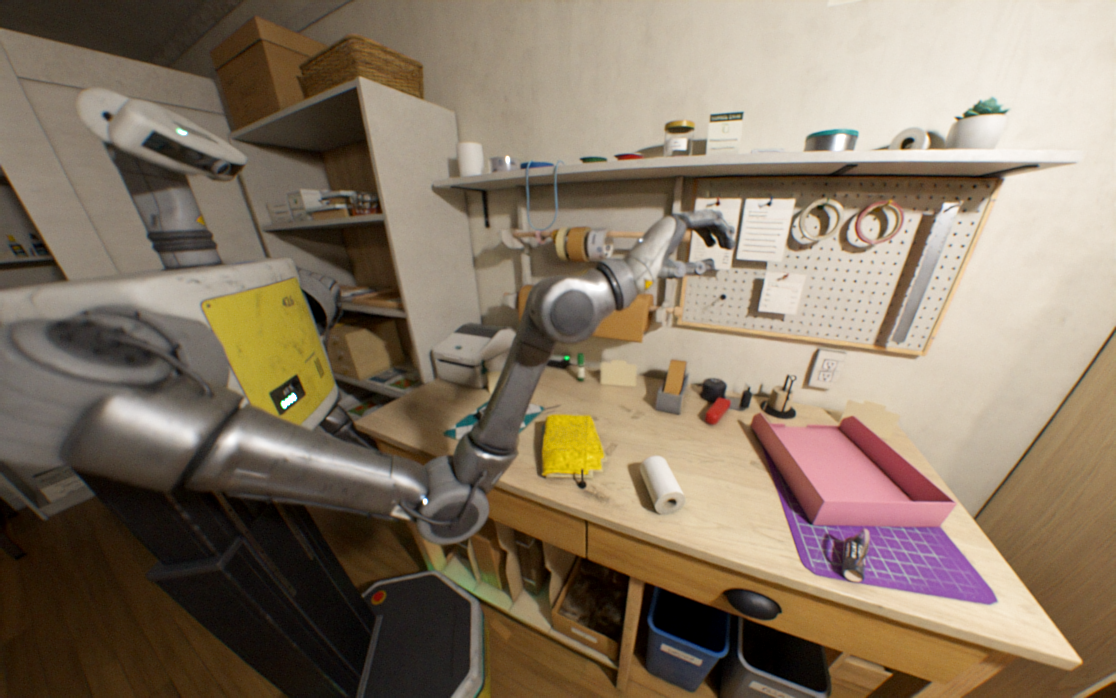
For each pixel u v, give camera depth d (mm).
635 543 598
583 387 1071
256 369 396
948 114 597
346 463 348
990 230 640
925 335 753
